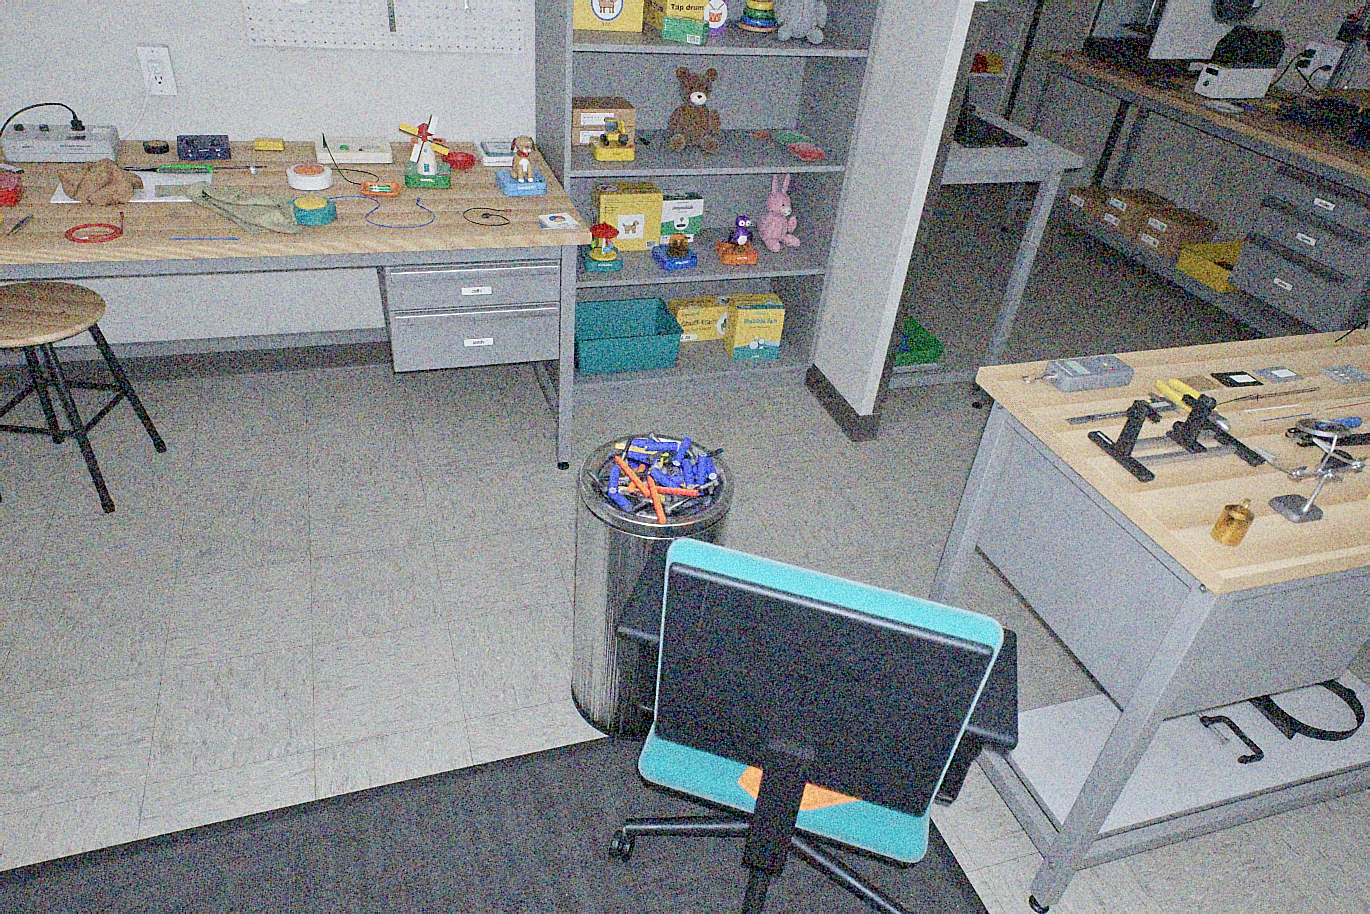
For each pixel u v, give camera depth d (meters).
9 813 1.786
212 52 2.551
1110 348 3.851
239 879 1.715
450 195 2.504
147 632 2.168
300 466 2.724
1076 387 1.653
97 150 2.430
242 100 2.637
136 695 2.023
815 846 1.755
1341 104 3.487
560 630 2.282
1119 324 4.053
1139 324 4.070
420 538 2.513
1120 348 3.859
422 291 2.361
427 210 2.402
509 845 1.811
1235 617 1.440
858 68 2.776
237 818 1.810
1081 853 1.687
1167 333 4.018
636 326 3.339
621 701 1.966
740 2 2.901
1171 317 4.160
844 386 3.119
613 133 2.719
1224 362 1.810
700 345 3.347
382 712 2.039
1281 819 2.031
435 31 2.667
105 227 2.135
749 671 1.203
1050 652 2.375
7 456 2.645
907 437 3.152
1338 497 1.456
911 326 3.363
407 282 2.335
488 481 2.745
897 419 3.243
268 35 2.548
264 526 2.498
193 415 2.885
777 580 1.117
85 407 2.868
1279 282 3.477
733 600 1.131
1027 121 5.554
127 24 2.460
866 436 3.103
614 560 1.759
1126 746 1.516
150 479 2.616
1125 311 4.172
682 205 3.072
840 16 2.841
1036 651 2.373
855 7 2.757
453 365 2.507
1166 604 1.456
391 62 2.698
